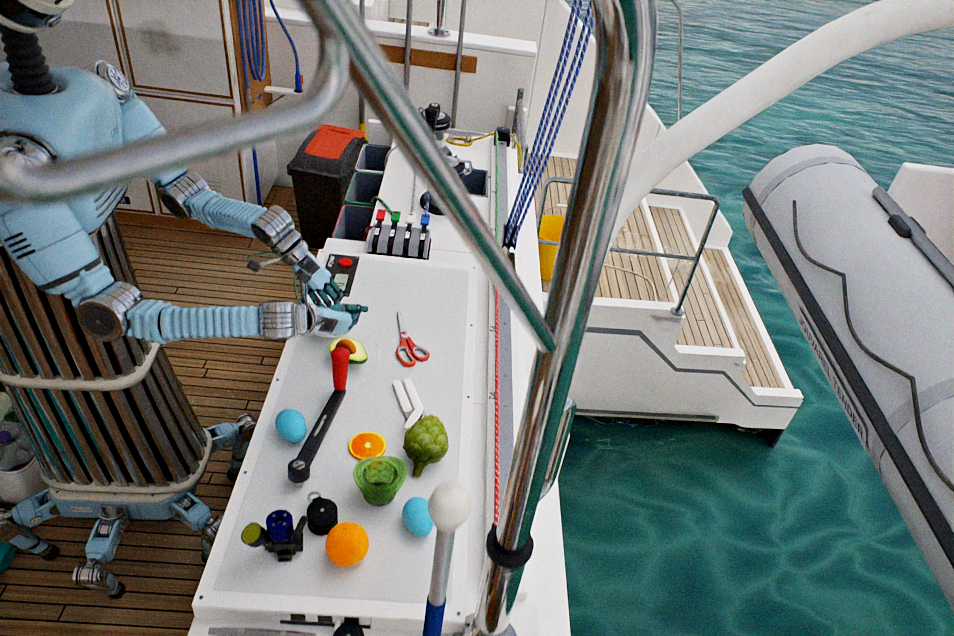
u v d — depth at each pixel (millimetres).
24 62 1264
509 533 951
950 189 2176
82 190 265
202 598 1157
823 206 2070
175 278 3123
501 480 1417
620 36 511
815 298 1927
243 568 1206
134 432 1790
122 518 1916
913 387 1511
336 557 1194
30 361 1621
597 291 3475
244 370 2742
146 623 1947
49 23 1223
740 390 3751
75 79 1362
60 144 1262
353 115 3595
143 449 1835
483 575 1051
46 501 1918
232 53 2879
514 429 1559
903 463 1485
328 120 3612
